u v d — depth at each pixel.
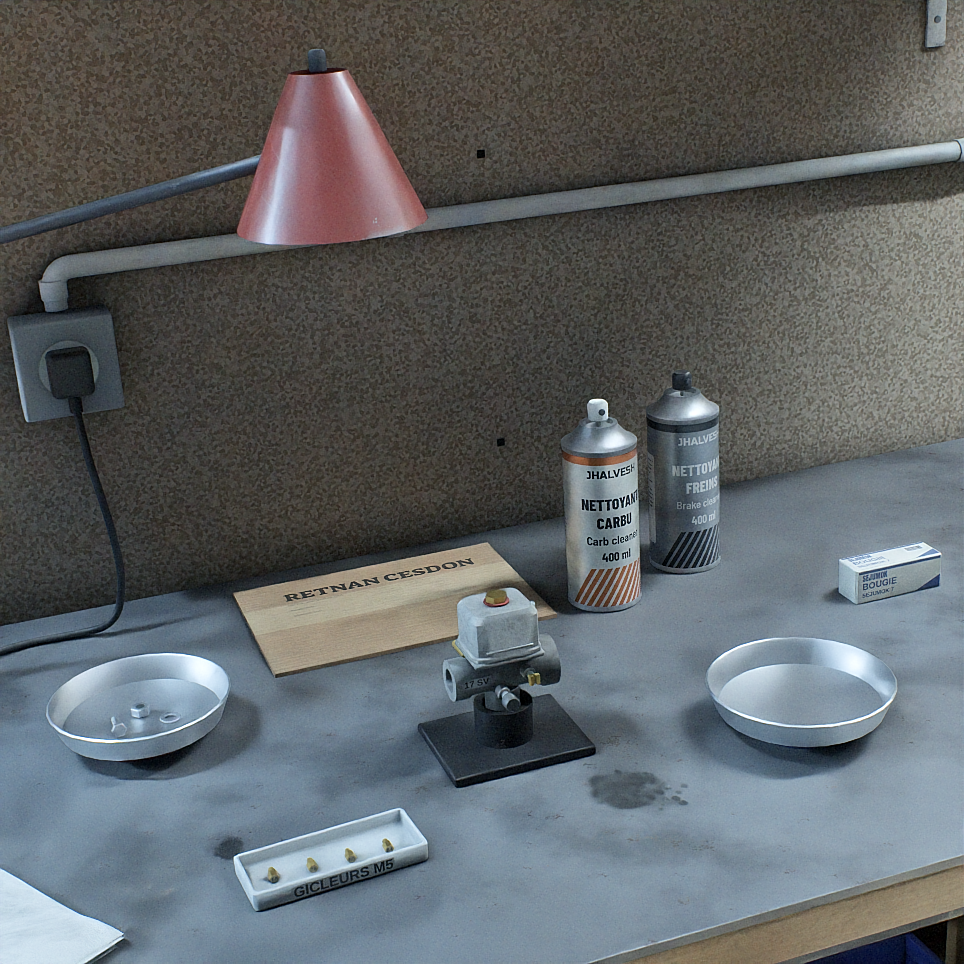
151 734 1.183
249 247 1.370
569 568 1.375
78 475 1.404
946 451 1.689
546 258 1.493
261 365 1.430
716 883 0.990
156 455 1.423
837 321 1.627
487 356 1.504
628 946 0.937
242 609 1.411
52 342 1.313
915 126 1.585
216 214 1.372
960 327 1.683
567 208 1.462
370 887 1.009
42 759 1.188
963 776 1.089
